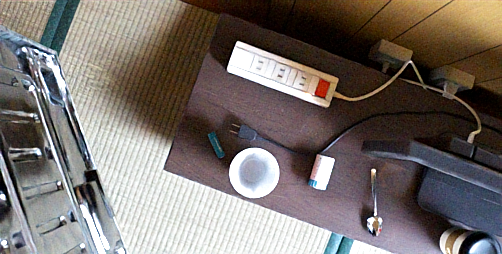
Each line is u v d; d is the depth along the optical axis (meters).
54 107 1.465
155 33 1.654
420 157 0.848
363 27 1.310
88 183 1.453
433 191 1.213
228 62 1.232
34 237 1.018
